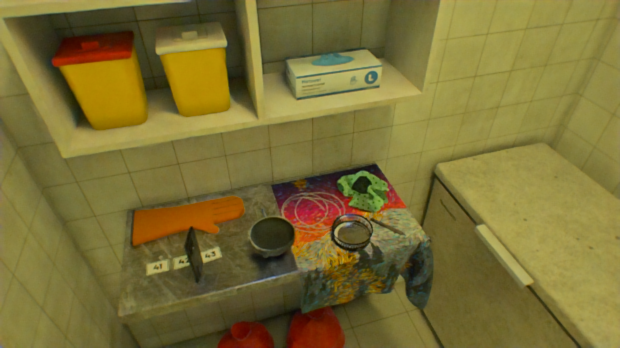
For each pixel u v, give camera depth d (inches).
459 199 56.56
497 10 48.02
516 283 48.32
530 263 46.12
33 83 29.26
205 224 47.71
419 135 57.61
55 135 32.22
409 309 78.19
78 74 31.65
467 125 59.19
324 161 55.46
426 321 76.18
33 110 39.74
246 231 47.81
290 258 44.60
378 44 46.27
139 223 47.94
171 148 47.07
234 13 39.42
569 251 47.43
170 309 40.89
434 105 54.78
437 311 70.28
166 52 32.42
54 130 31.94
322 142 53.18
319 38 43.69
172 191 51.13
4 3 26.32
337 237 46.52
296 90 38.83
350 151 55.68
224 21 39.63
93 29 36.71
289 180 55.09
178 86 34.80
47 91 31.26
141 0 27.87
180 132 35.34
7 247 36.07
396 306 78.73
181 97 35.61
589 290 43.25
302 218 49.36
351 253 44.94
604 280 44.22
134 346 67.37
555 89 59.76
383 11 43.85
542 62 55.52
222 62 34.57
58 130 32.03
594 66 58.10
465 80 53.54
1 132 38.85
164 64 33.37
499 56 52.62
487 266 53.38
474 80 54.00
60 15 35.25
